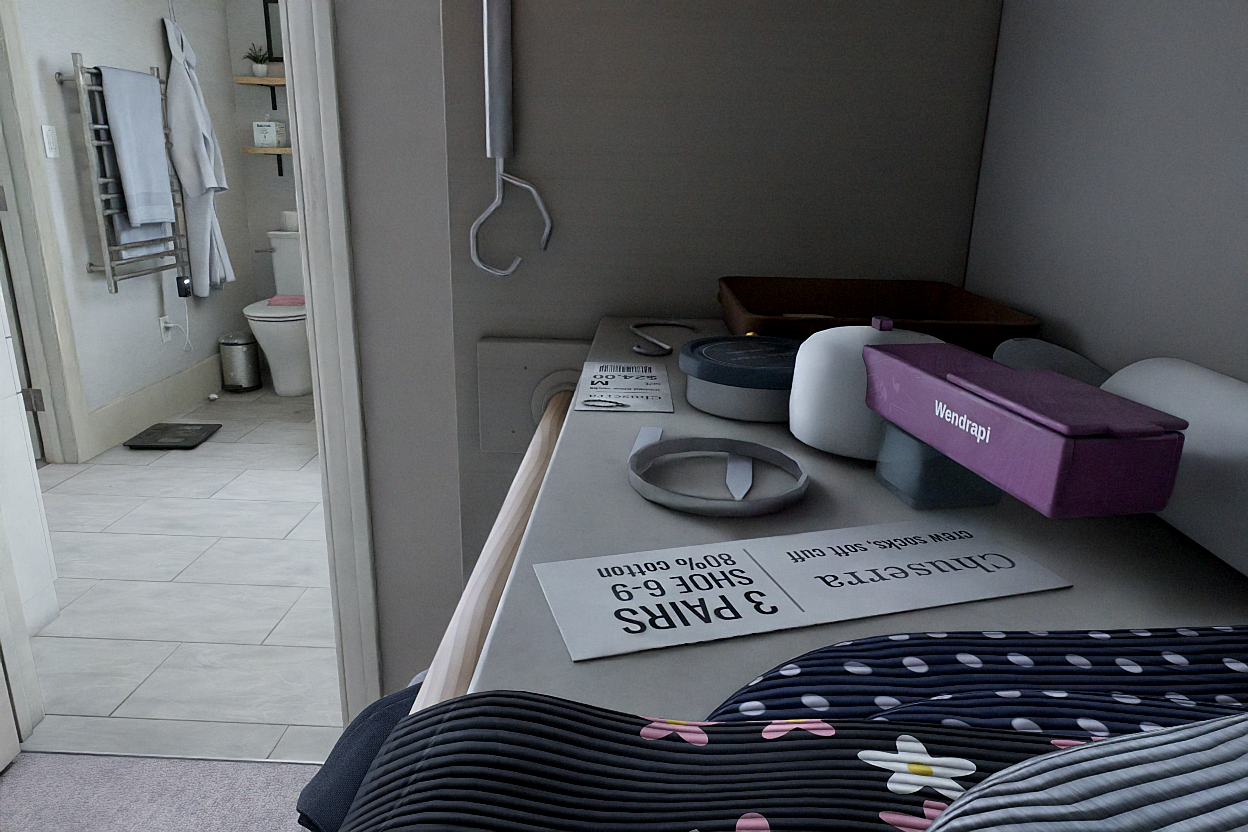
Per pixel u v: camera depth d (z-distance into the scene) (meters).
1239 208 0.337
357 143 1.372
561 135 0.611
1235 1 0.343
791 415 0.359
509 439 0.661
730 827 0.134
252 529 2.818
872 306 0.614
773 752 0.160
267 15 4.359
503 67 0.578
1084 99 0.463
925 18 0.581
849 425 0.330
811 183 0.615
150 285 3.805
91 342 3.418
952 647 0.208
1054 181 0.495
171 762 1.745
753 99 0.600
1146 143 0.402
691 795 0.146
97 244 3.435
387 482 1.545
